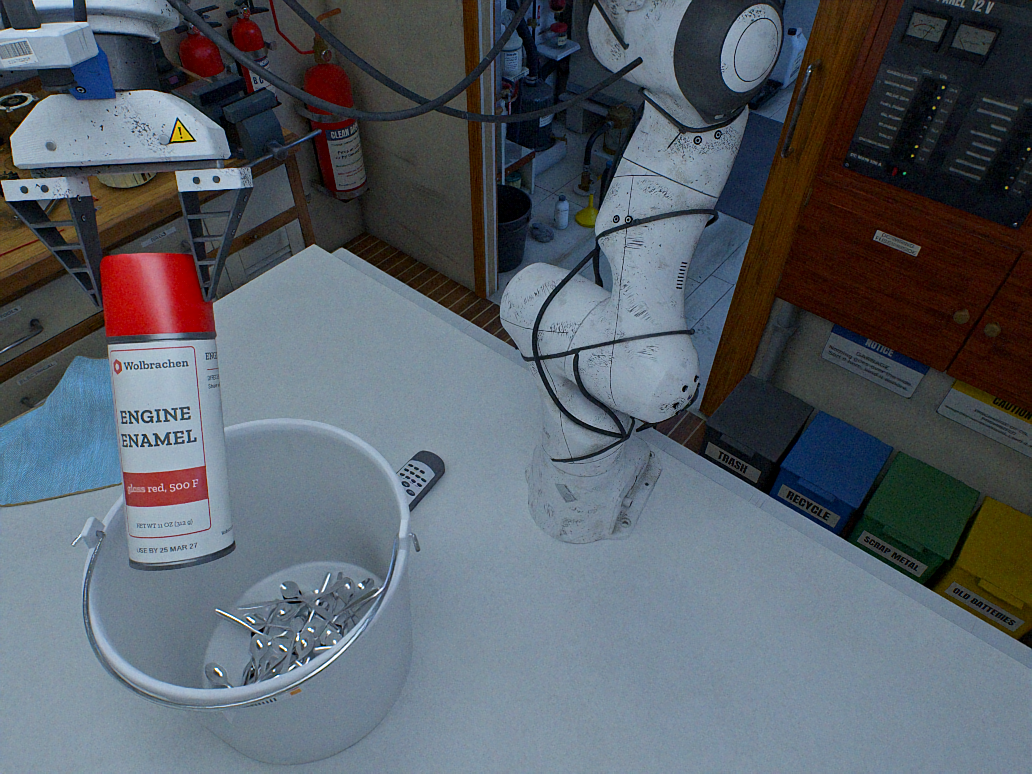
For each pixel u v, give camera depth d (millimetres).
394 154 2606
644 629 953
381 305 1377
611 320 768
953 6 1213
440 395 1225
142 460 457
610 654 930
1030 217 1325
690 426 2345
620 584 996
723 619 963
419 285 2803
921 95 1319
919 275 1499
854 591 993
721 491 1101
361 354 1288
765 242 1853
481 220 2487
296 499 909
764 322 1966
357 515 908
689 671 916
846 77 1477
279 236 1936
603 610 970
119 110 423
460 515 1067
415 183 2625
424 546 1031
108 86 410
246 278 1917
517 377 1255
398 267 2875
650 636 947
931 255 1460
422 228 2759
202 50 2016
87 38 377
